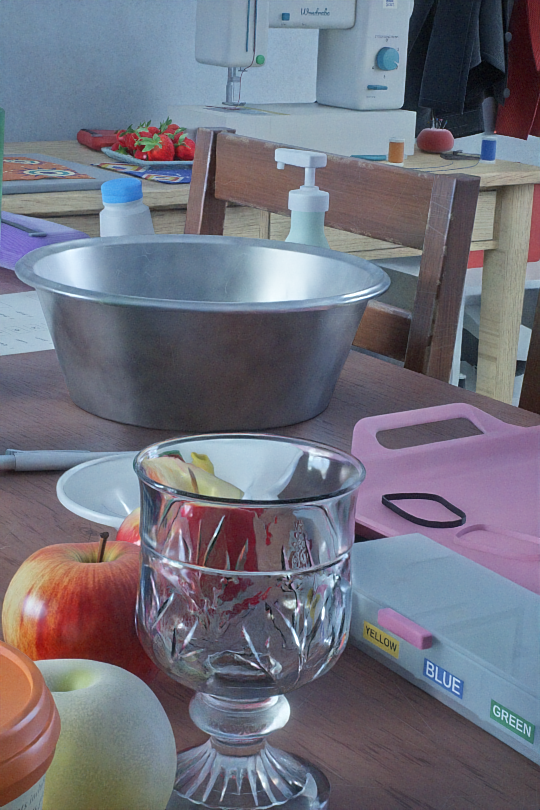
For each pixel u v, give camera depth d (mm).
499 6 3209
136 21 2960
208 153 1748
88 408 1246
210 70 3071
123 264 1382
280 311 1160
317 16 2732
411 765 735
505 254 2805
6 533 995
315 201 1432
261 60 2683
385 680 819
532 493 1100
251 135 2665
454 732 768
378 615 816
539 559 978
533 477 1133
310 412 1253
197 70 3055
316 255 1371
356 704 792
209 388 1193
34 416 1237
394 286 3245
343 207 1591
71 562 762
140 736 618
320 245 1444
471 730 771
